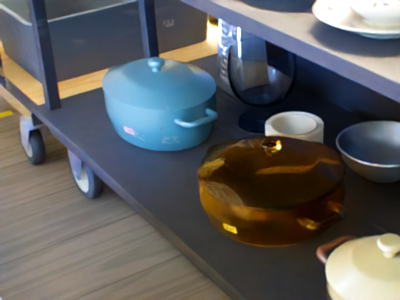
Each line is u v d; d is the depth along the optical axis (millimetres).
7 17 1909
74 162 1679
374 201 1253
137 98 1396
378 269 948
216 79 1703
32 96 1824
